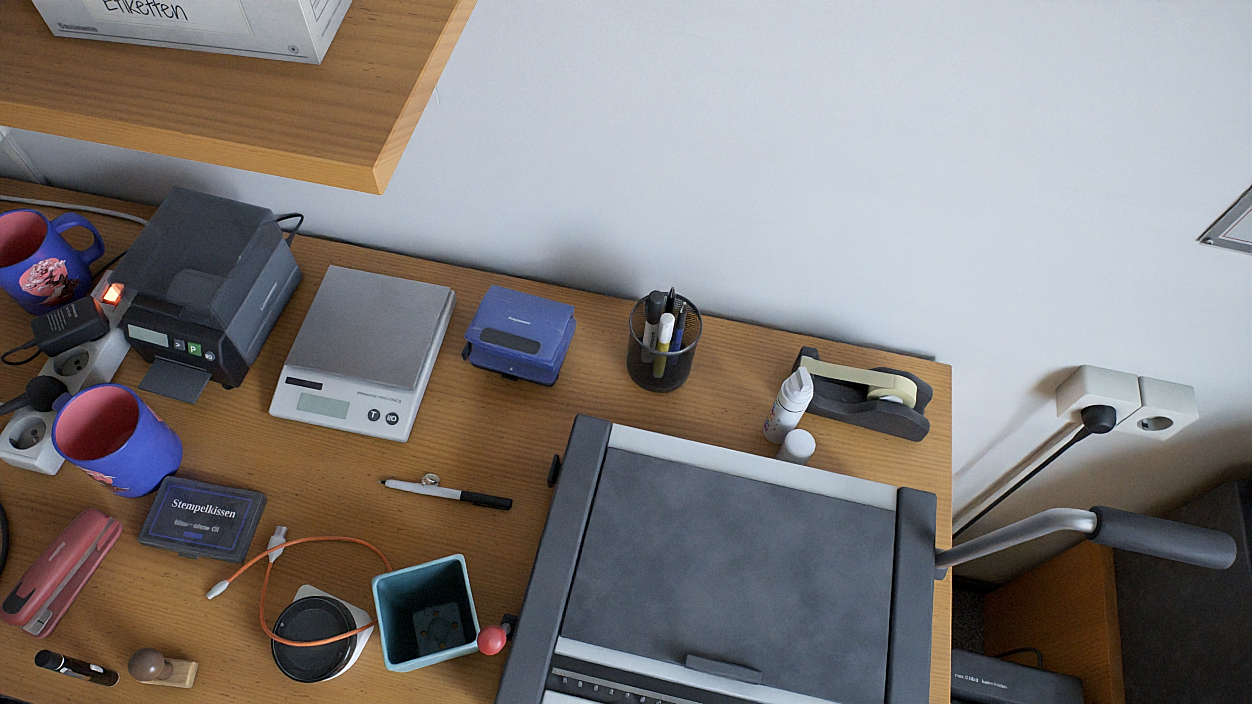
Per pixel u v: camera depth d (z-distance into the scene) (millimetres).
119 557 821
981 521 1414
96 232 961
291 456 888
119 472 800
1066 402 980
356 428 894
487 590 825
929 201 787
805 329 1020
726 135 770
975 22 615
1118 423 980
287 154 426
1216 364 906
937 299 914
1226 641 1000
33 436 857
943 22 621
